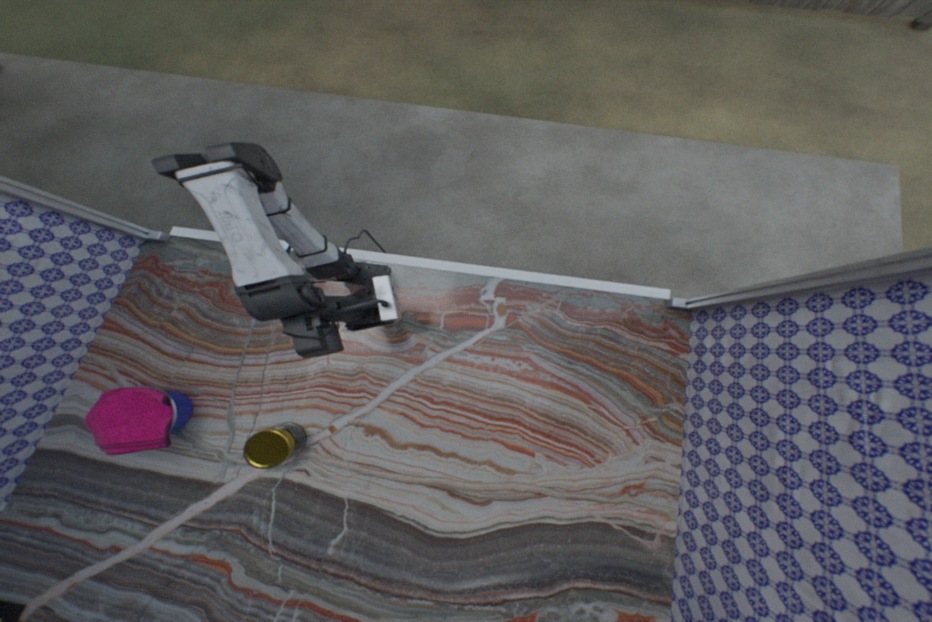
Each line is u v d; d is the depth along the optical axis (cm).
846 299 42.6
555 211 173.5
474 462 65.9
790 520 43.1
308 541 63.0
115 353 73.2
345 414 68.8
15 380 62.8
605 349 71.1
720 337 62.6
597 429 67.0
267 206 47.1
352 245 171.0
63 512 65.2
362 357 71.8
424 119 190.6
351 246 170.8
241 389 70.6
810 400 44.1
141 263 78.7
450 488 64.8
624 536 62.0
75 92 201.4
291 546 62.8
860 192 172.5
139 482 66.3
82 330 71.7
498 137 186.3
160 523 64.3
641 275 163.4
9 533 64.4
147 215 178.2
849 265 40.6
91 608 60.9
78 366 72.6
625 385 69.1
